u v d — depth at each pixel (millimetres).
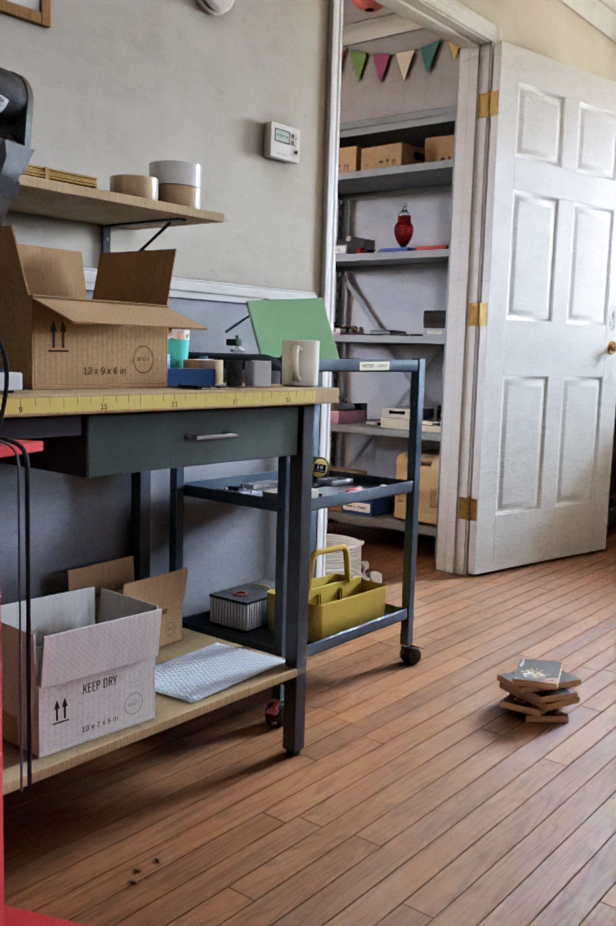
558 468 3932
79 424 1466
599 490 4134
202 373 1776
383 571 3702
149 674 1659
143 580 1988
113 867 1548
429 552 4083
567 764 1991
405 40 4290
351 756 2000
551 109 3626
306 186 2696
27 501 1064
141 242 2234
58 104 2015
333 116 2736
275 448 1846
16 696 1536
